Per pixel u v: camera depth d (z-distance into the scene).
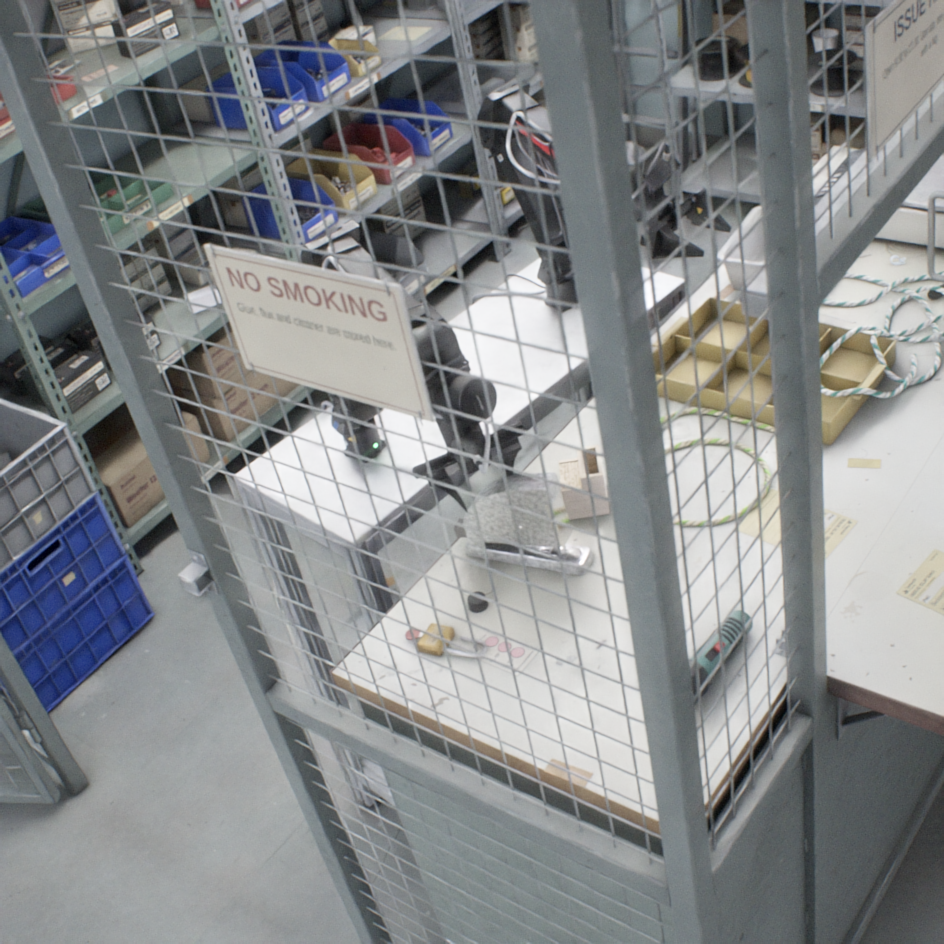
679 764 1.305
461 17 4.013
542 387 2.242
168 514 3.562
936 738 2.352
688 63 4.657
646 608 1.178
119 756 3.009
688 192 4.645
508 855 1.841
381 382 1.235
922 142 1.456
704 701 1.646
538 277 2.401
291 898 2.610
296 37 3.929
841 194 1.323
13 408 3.093
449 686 1.751
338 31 4.138
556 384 2.252
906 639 1.658
